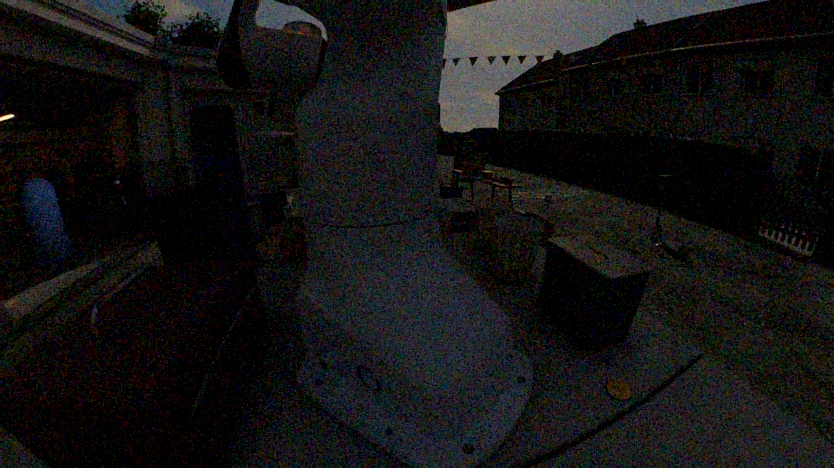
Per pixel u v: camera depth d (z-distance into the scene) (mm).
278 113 427
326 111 147
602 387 199
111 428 76
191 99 3194
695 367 196
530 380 208
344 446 158
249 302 238
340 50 190
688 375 190
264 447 147
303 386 196
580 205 4202
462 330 172
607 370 217
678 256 2211
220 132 313
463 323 175
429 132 177
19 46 711
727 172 3134
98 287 1426
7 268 1310
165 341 128
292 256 432
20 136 2302
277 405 183
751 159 2686
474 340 171
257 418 168
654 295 1589
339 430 170
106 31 1411
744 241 2640
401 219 178
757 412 128
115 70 1799
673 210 4265
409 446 154
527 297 347
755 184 2689
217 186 328
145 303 160
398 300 170
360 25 158
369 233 171
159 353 117
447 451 151
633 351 235
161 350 120
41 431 61
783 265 1853
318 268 189
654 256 2226
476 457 146
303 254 470
